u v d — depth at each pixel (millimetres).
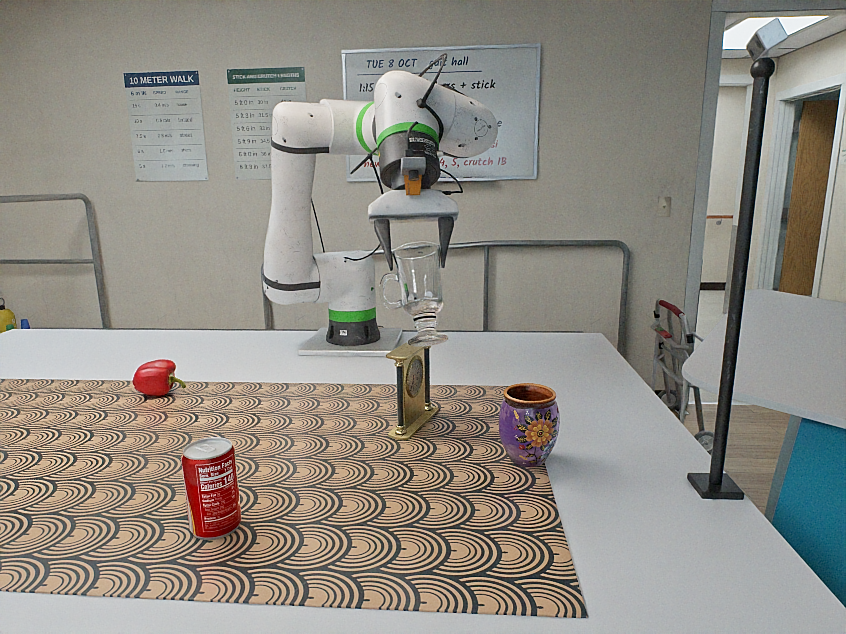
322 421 1134
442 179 3297
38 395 1293
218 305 3694
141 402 1244
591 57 3160
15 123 3541
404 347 1068
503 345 1649
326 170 3434
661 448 1008
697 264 3348
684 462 957
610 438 1050
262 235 3561
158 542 756
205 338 1765
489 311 3540
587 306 3478
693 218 3292
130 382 1371
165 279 3686
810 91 4752
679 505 832
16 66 3460
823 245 4563
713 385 1331
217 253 3614
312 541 755
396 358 1011
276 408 1202
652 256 3375
